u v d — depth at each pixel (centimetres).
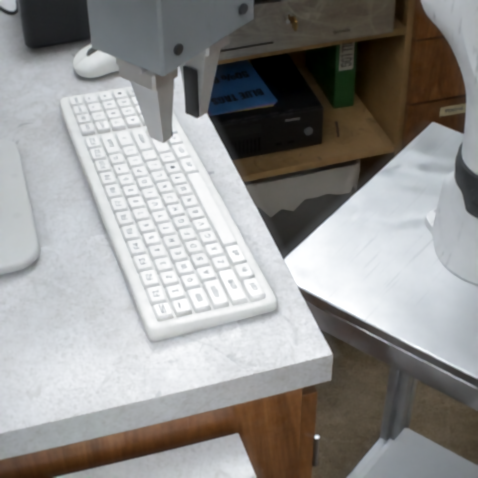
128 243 106.2
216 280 102.3
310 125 199.0
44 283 105.4
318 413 208.4
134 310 102.2
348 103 213.4
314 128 199.7
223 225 109.0
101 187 114.5
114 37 51.2
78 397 93.5
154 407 94.3
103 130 122.7
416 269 120.0
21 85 135.1
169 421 96.3
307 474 110.1
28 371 96.0
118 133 121.9
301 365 96.9
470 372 107.4
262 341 98.7
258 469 105.8
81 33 142.1
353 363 218.8
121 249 106.3
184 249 106.7
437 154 137.5
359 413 208.1
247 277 103.1
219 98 198.7
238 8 53.3
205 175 116.9
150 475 95.0
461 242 117.2
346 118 210.7
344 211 128.4
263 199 209.6
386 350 114.4
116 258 108.2
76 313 102.0
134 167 116.6
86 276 106.1
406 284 118.1
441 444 201.3
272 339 98.9
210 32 52.2
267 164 198.8
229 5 52.6
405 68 190.9
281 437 103.4
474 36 101.2
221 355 97.4
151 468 95.7
